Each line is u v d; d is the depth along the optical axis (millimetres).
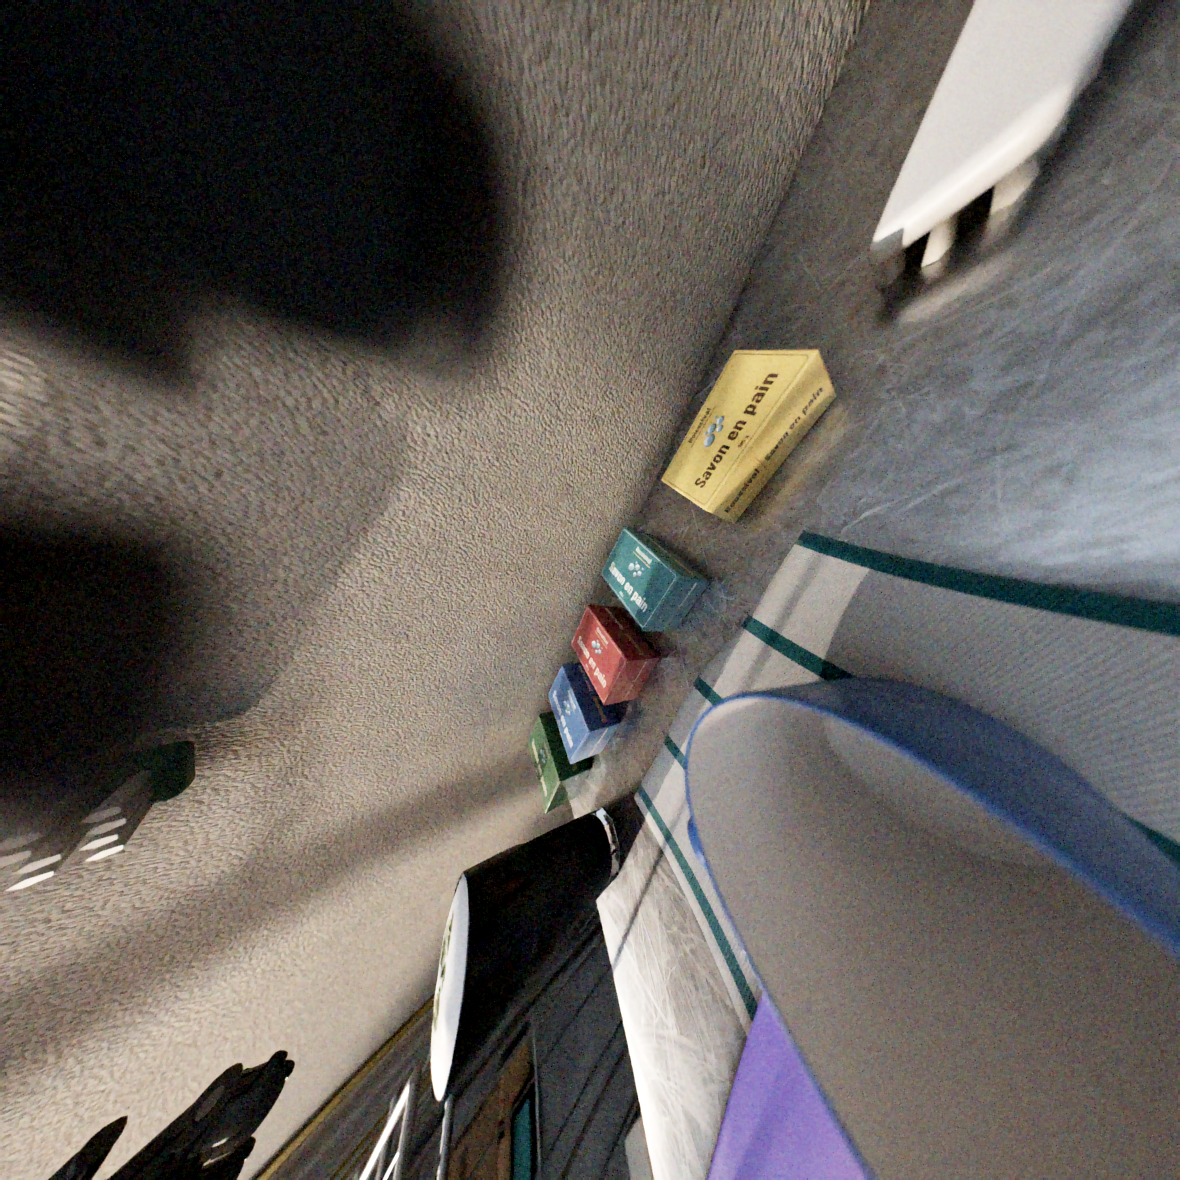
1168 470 109
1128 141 130
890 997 88
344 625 225
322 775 296
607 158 170
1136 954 90
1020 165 136
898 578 142
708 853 101
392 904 517
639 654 252
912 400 149
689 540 250
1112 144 132
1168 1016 83
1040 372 127
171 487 158
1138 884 52
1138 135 129
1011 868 114
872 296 170
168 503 160
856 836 121
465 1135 1751
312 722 258
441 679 302
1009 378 131
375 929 530
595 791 322
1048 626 115
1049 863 111
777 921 95
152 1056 397
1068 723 112
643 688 276
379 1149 474
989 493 128
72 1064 345
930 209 139
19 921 250
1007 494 125
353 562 204
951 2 177
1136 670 107
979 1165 73
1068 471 118
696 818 105
